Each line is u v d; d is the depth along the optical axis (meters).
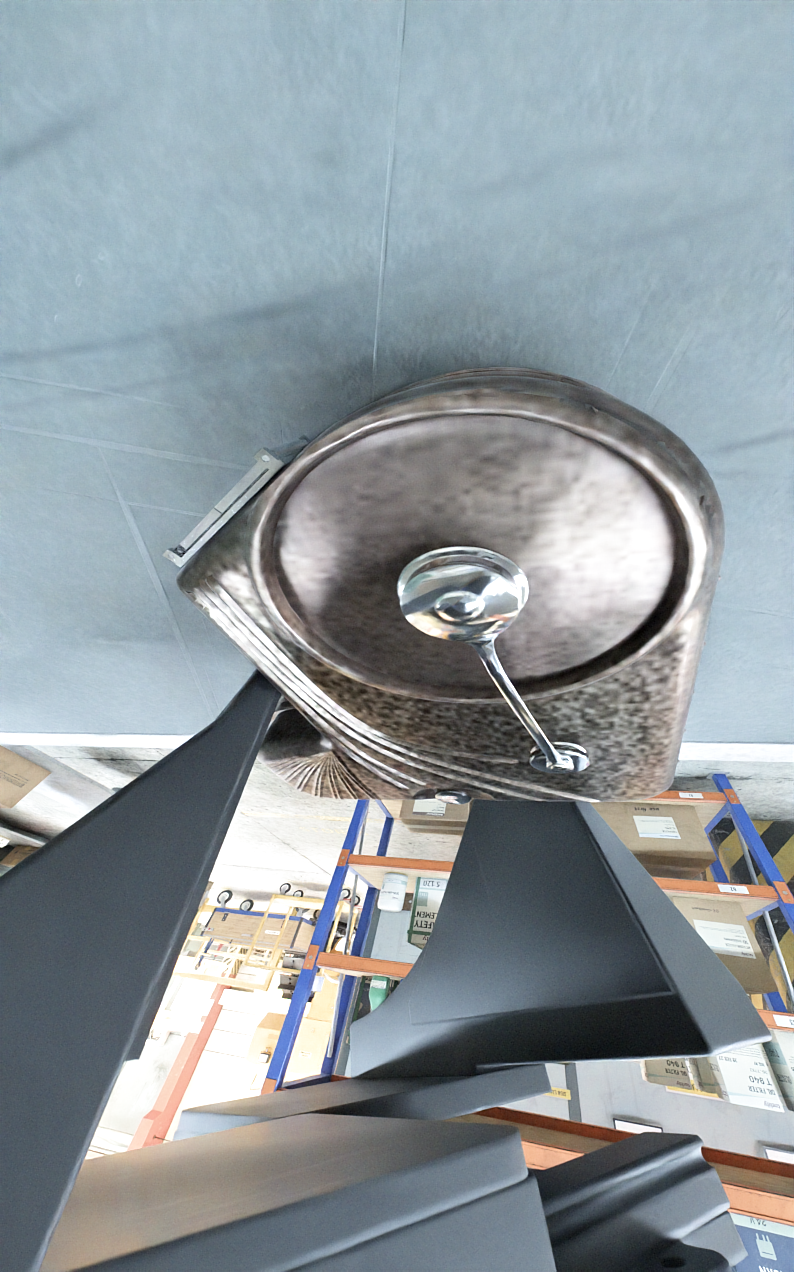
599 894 0.079
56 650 0.132
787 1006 1.447
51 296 0.060
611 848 0.086
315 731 0.086
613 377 0.060
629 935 0.072
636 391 0.061
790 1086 1.016
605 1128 1.211
